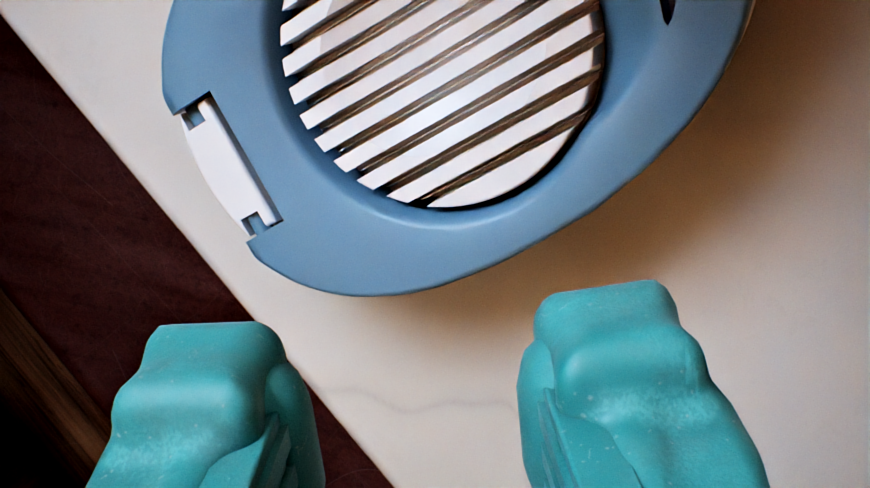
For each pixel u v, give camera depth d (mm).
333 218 259
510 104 244
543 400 124
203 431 118
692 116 230
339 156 264
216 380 119
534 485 131
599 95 243
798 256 265
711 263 272
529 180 257
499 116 245
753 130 261
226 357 122
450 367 299
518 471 301
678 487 109
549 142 241
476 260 251
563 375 117
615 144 235
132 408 119
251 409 119
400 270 257
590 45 244
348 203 257
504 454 301
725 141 264
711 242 270
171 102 265
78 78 312
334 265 262
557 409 119
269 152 260
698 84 227
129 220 647
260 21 253
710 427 115
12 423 756
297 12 264
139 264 652
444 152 260
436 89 257
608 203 276
